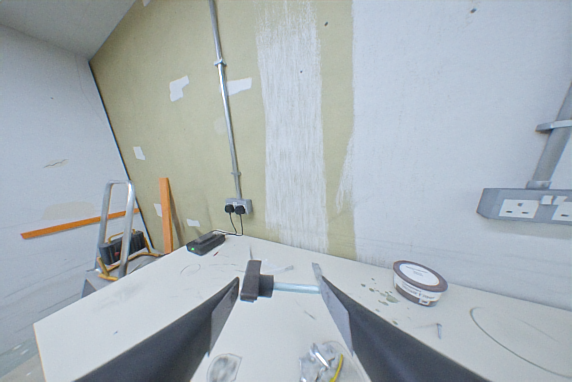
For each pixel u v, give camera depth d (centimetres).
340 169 49.8
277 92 52.5
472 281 41.8
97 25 83.2
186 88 72.0
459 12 30.9
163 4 64.9
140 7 71.6
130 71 89.2
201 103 70.2
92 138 110.6
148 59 79.0
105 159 117.2
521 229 35.0
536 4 26.9
